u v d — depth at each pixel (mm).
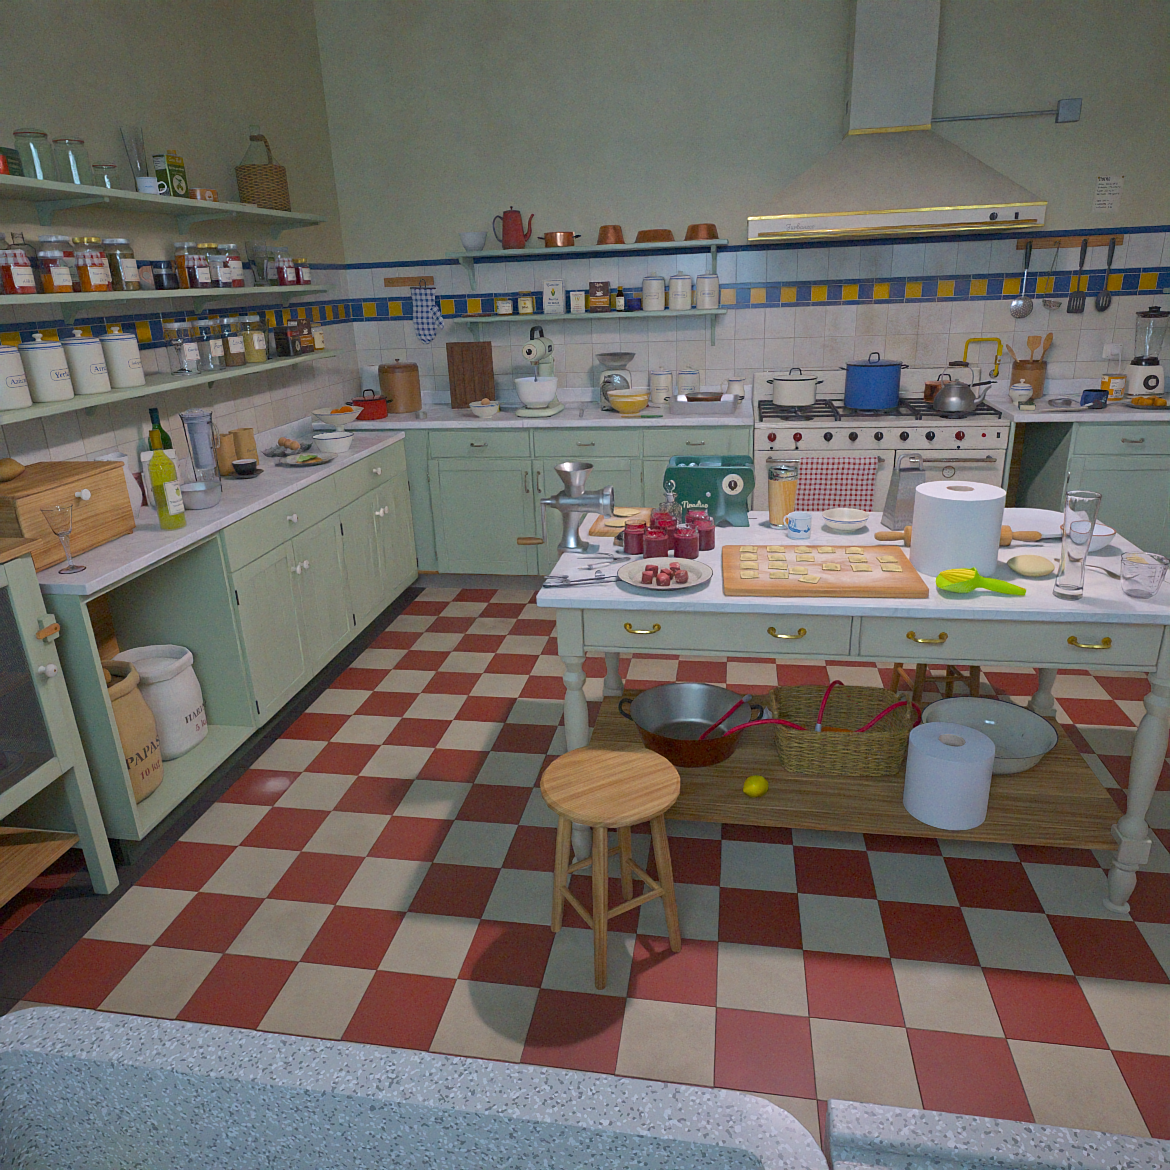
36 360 2372
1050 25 3747
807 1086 1695
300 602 3217
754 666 3501
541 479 4166
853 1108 694
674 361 4503
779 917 2140
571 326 4535
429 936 2126
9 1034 807
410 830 2542
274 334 3687
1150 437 3649
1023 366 4046
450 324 4643
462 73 4220
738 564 2139
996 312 4160
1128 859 2045
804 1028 1825
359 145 4418
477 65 4196
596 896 1888
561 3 4044
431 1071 751
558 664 3593
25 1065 798
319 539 3368
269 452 3628
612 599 2008
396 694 3390
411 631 3999
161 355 3162
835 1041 1791
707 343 4443
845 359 4353
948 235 4085
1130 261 3989
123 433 2974
